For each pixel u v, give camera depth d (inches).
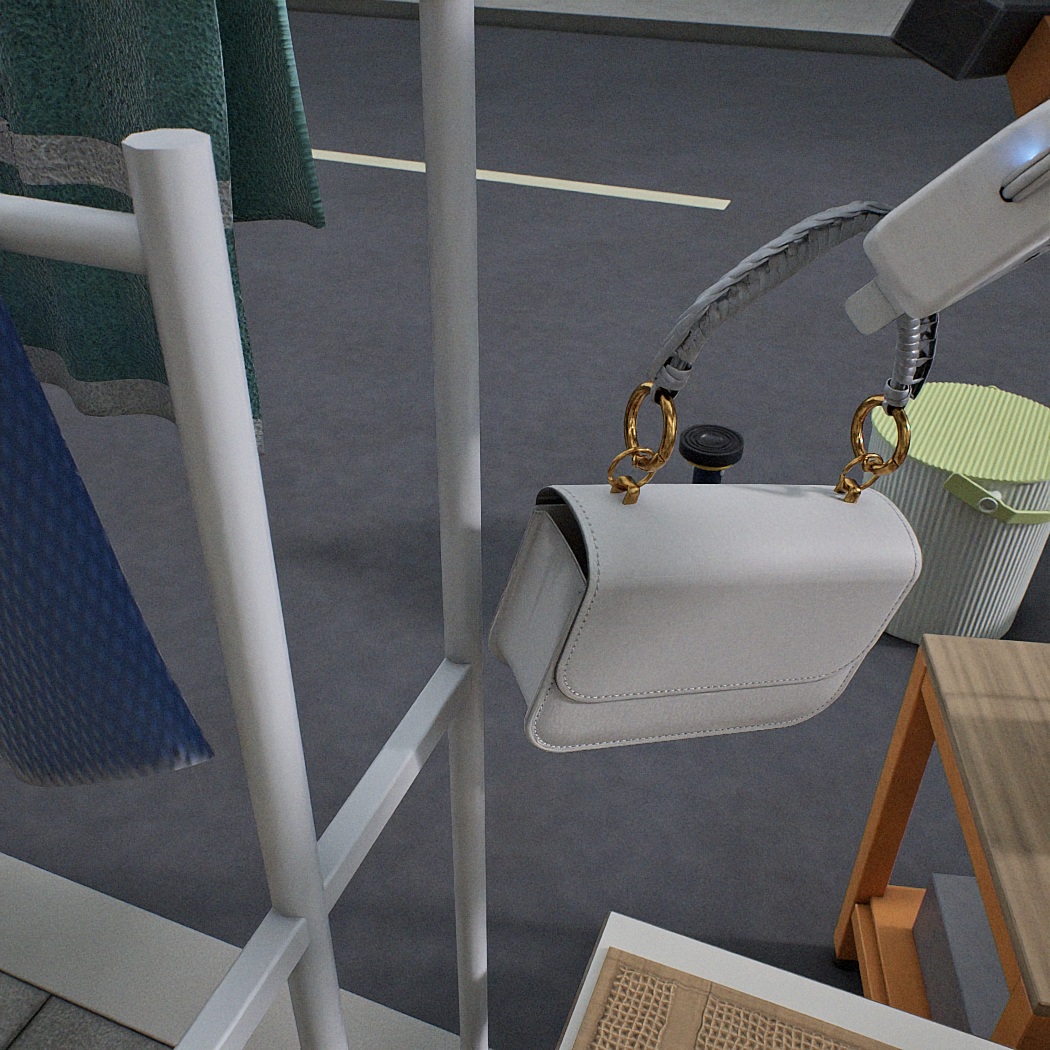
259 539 13.01
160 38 16.32
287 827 15.75
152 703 14.56
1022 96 15.04
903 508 68.04
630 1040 25.78
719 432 72.79
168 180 10.33
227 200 17.97
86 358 20.72
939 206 13.02
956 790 36.14
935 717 39.00
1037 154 12.02
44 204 11.52
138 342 20.77
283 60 17.26
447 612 21.55
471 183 16.66
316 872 16.79
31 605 13.94
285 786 15.31
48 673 14.58
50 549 13.41
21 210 11.49
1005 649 40.38
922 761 43.29
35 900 54.44
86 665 14.32
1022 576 69.52
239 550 12.86
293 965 16.98
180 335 11.26
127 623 13.94
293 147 18.18
